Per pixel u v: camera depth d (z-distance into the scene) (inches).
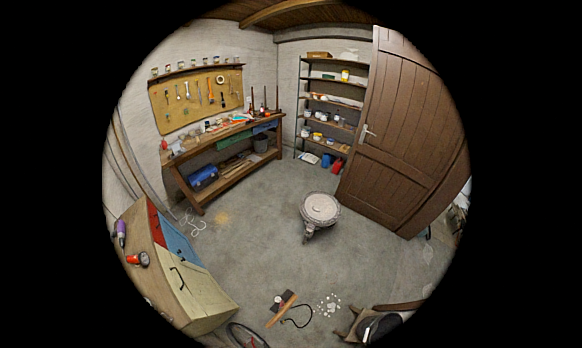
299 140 98.87
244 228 51.48
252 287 33.16
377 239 46.13
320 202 43.31
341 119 60.01
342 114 67.06
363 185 48.86
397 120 27.80
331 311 25.98
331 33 35.09
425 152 25.00
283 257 42.86
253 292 31.75
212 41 30.36
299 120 88.52
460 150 13.39
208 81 41.87
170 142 42.97
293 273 38.10
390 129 31.00
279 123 73.71
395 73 19.65
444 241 32.47
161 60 18.77
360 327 13.77
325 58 42.67
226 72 47.00
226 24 27.23
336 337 17.25
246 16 25.86
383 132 33.23
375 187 45.31
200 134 46.70
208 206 58.61
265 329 21.23
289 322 23.77
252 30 39.22
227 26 28.56
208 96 46.40
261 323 22.94
